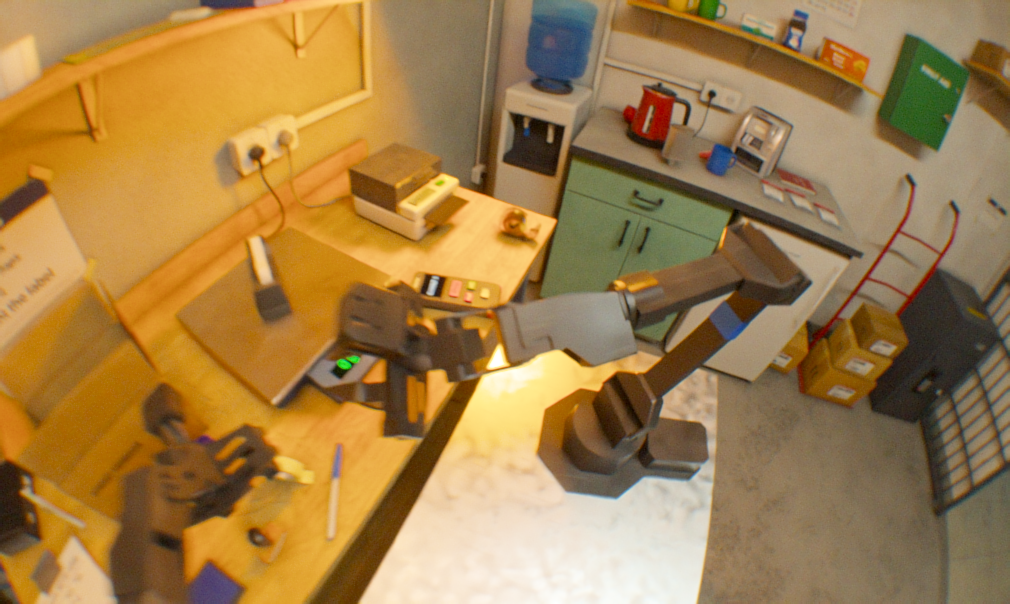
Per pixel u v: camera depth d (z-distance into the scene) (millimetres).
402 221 853
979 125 865
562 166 1629
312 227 878
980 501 726
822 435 1356
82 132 399
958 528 683
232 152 721
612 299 325
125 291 555
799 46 1131
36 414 259
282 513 394
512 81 1887
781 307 1331
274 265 639
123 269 543
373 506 439
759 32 1176
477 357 319
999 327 919
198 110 618
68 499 264
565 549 459
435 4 1214
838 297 1664
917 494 962
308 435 496
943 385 1131
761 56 1325
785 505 1107
